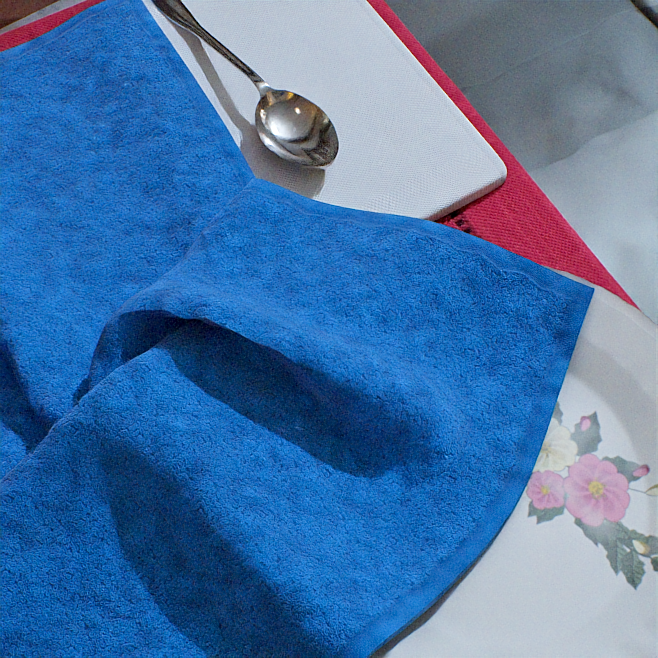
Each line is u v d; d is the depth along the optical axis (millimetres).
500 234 520
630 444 451
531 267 479
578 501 439
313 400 448
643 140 563
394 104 558
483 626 412
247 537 406
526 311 475
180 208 523
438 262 481
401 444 440
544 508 437
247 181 527
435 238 486
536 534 431
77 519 426
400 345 466
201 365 448
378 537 426
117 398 430
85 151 551
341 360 436
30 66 585
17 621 412
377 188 528
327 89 565
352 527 427
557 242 517
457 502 435
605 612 412
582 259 511
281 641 399
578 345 471
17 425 465
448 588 415
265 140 537
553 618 413
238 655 408
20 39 602
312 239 497
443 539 427
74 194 536
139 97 561
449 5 623
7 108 569
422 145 542
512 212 527
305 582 399
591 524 433
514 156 559
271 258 492
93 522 426
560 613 414
